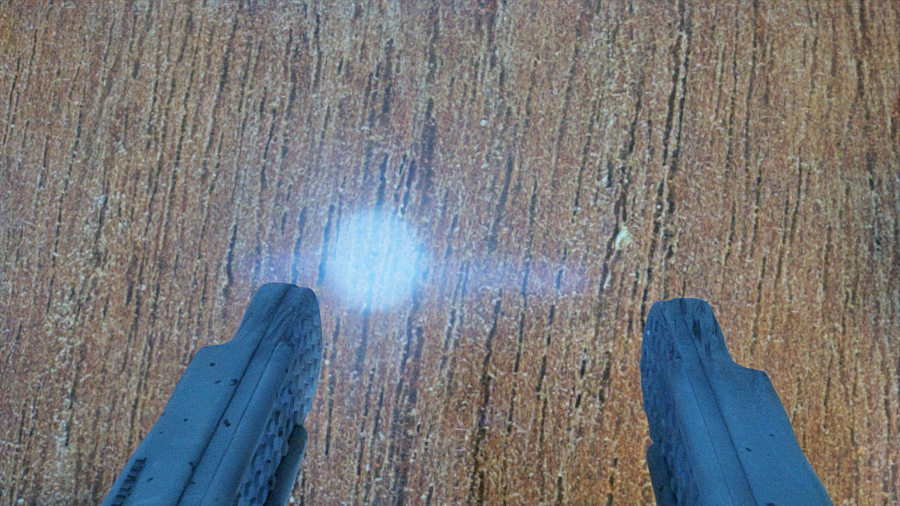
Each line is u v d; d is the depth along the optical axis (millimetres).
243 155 327
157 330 322
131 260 326
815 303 306
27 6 341
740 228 310
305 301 141
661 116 317
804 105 314
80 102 334
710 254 310
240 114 329
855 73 313
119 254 326
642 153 316
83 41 337
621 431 306
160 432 103
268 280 321
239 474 99
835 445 300
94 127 333
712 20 320
